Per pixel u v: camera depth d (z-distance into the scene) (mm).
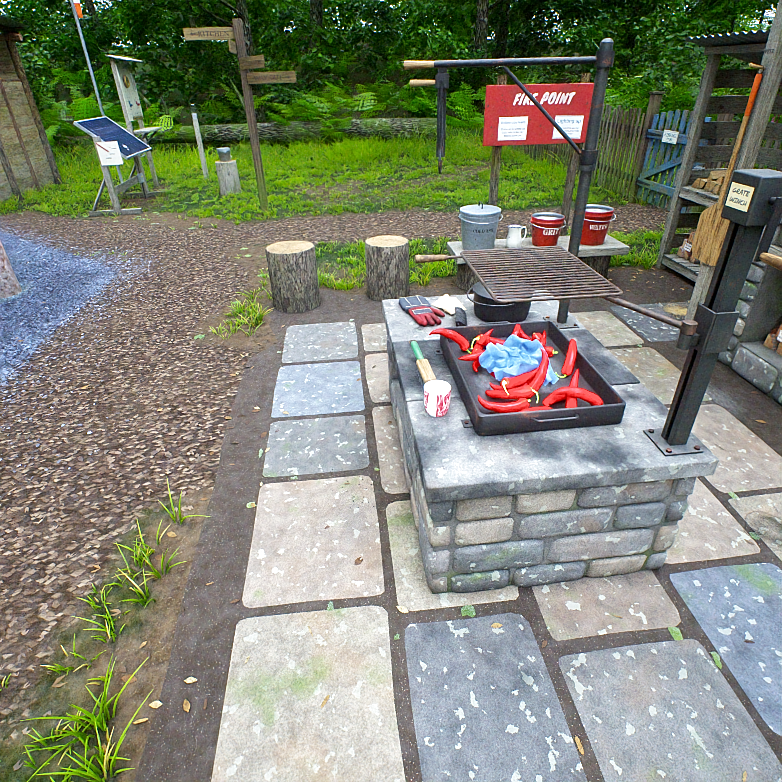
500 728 1275
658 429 1501
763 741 1225
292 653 1459
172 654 1466
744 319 2644
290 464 2179
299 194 7266
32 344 3291
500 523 1458
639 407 1611
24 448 2327
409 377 1810
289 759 1228
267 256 3456
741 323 2652
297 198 6990
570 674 1386
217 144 11414
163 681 1399
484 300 2136
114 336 3344
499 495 1369
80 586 1673
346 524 1878
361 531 1847
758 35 2915
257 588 1651
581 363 1762
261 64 5042
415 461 1703
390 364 2504
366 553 1761
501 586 1613
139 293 4015
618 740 1242
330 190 7382
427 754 1229
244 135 11172
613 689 1347
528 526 1479
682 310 3446
